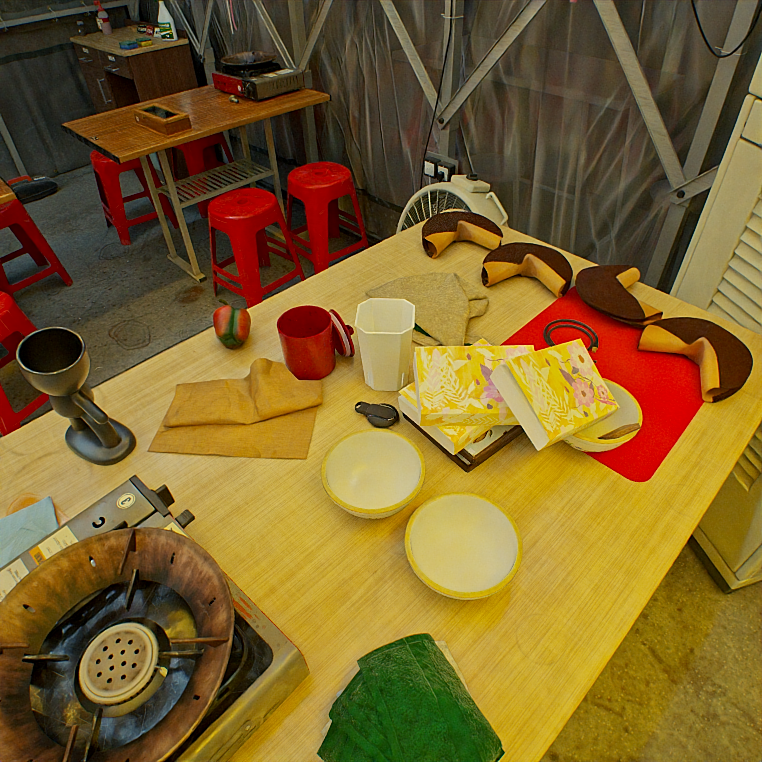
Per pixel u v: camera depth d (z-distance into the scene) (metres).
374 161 3.729
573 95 2.113
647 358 1.018
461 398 0.805
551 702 0.590
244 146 2.717
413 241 1.368
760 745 1.147
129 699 0.516
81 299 2.531
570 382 0.799
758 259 1.114
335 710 0.559
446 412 0.789
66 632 0.576
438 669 0.573
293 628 0.658
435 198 1.938
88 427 0.885
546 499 0.792
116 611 0.595
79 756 0.463
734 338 0.975
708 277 1.253
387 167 3.643
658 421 0.898
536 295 1.182
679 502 0.782
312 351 0.933
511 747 0.558
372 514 0.704
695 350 0.986
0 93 3.208
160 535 0.600
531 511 0.777
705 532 1.423
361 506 0.773
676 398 0.938
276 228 2.958
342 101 2.938
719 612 1.382
